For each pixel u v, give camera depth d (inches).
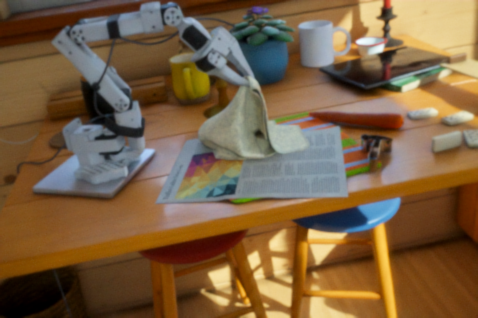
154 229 26.89
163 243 27.08
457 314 57.27
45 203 30.97
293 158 31.74
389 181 28.23
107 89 29.45
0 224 29.39
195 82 42.45
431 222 67.40
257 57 44.10
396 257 67.30
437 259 65.93
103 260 61.26
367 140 30.82
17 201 31.67
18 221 29.44
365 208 47.19
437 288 61.28
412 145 31.70
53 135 41.08
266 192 28.48
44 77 50.74
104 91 29.47
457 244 68.10
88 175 31.47
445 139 30.28
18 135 52.85
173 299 47.03
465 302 58.72
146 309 64.43
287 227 63.95
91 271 61.67
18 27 46.86
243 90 31.89
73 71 50.97
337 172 29.50
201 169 32.23
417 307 58.96
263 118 31.61
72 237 27.20
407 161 29.98
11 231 28.54
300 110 39.17
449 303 58.89
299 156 31.90
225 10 50.38
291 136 34.26
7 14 49.38
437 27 55.55
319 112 36.44
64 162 36.04
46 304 60.76
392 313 49.78
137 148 32.11
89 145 31.90
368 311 59.37
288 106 40.24
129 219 28.10
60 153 37.58
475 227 63.23
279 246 64.85
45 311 51.32
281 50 44.61
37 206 30.76
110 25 27.83
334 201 27.77
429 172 28.55
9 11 50.24
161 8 28.59
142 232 26.78
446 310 58.00
